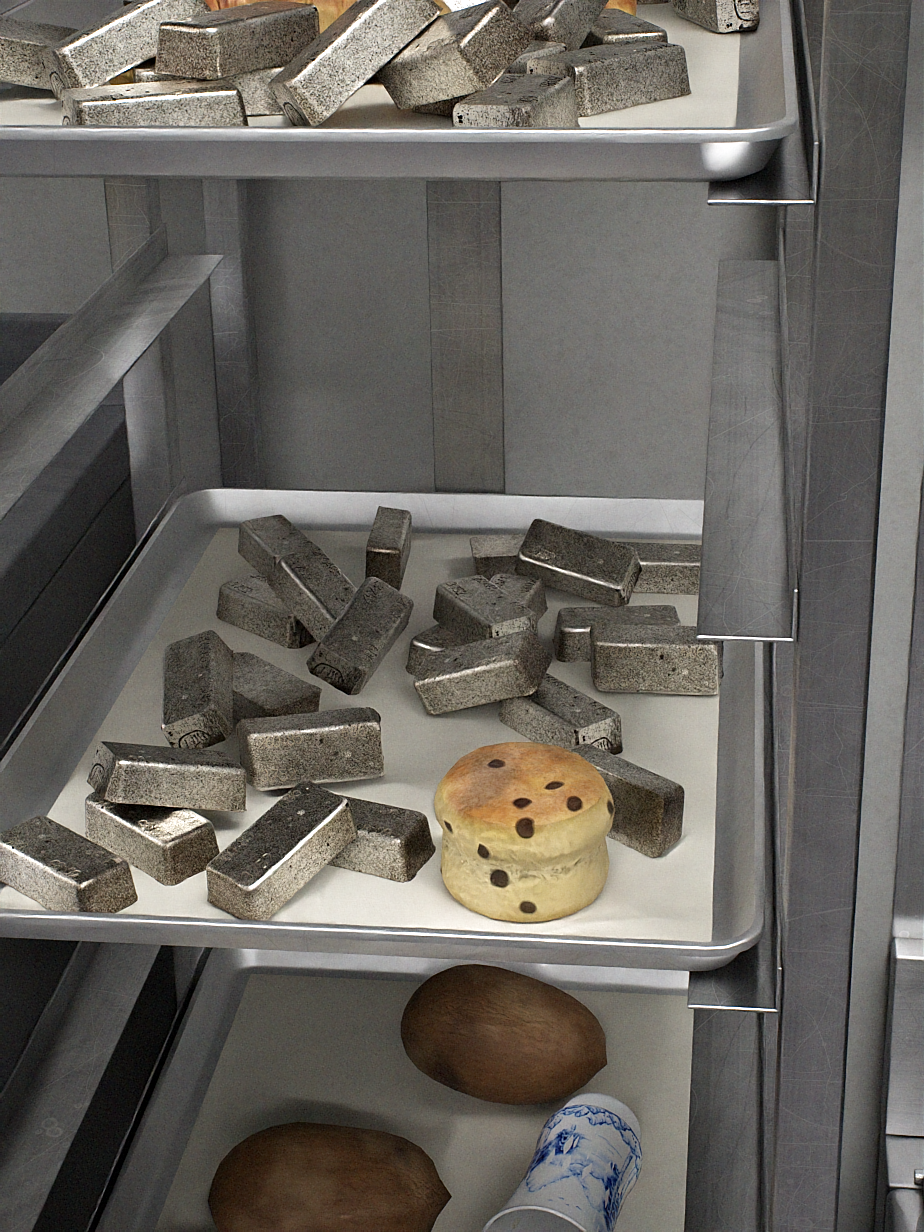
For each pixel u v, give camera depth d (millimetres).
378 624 1052
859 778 761
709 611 764
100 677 1064
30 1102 1010
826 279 690
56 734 1002
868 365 700
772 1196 840
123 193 1190
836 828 770
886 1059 1633
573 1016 1220
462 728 1010
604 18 879
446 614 1065
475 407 1222
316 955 1371
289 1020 1321
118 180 1187
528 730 997
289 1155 1107
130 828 898
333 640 1036
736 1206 932
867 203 679
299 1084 1262
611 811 856
